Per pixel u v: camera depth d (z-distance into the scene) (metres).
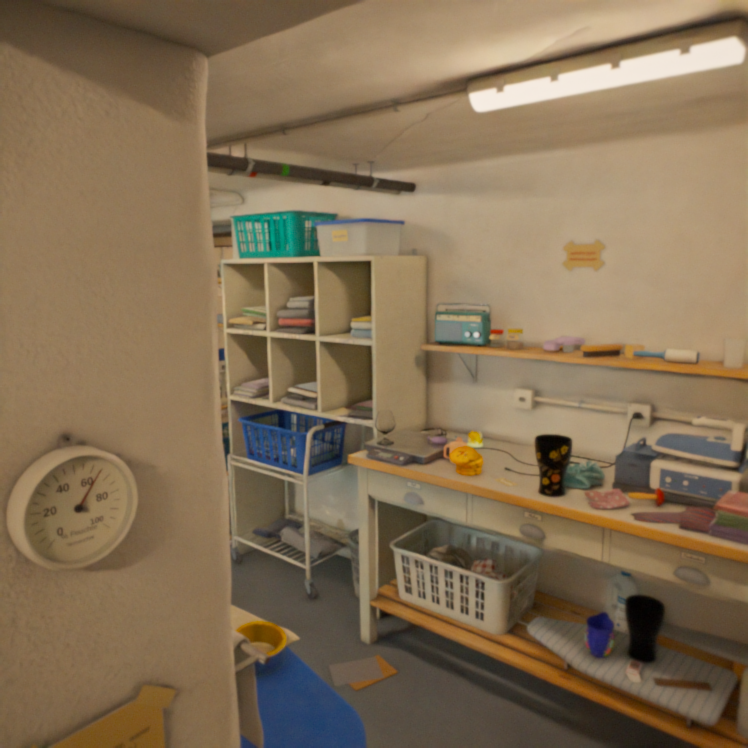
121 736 0.650
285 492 3.982
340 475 3.730
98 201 0.584
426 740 2.318
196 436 0.689
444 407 3.186
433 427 3.248
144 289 0.628
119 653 0.646
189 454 0.684
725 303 2.317
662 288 2.449
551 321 2.759
